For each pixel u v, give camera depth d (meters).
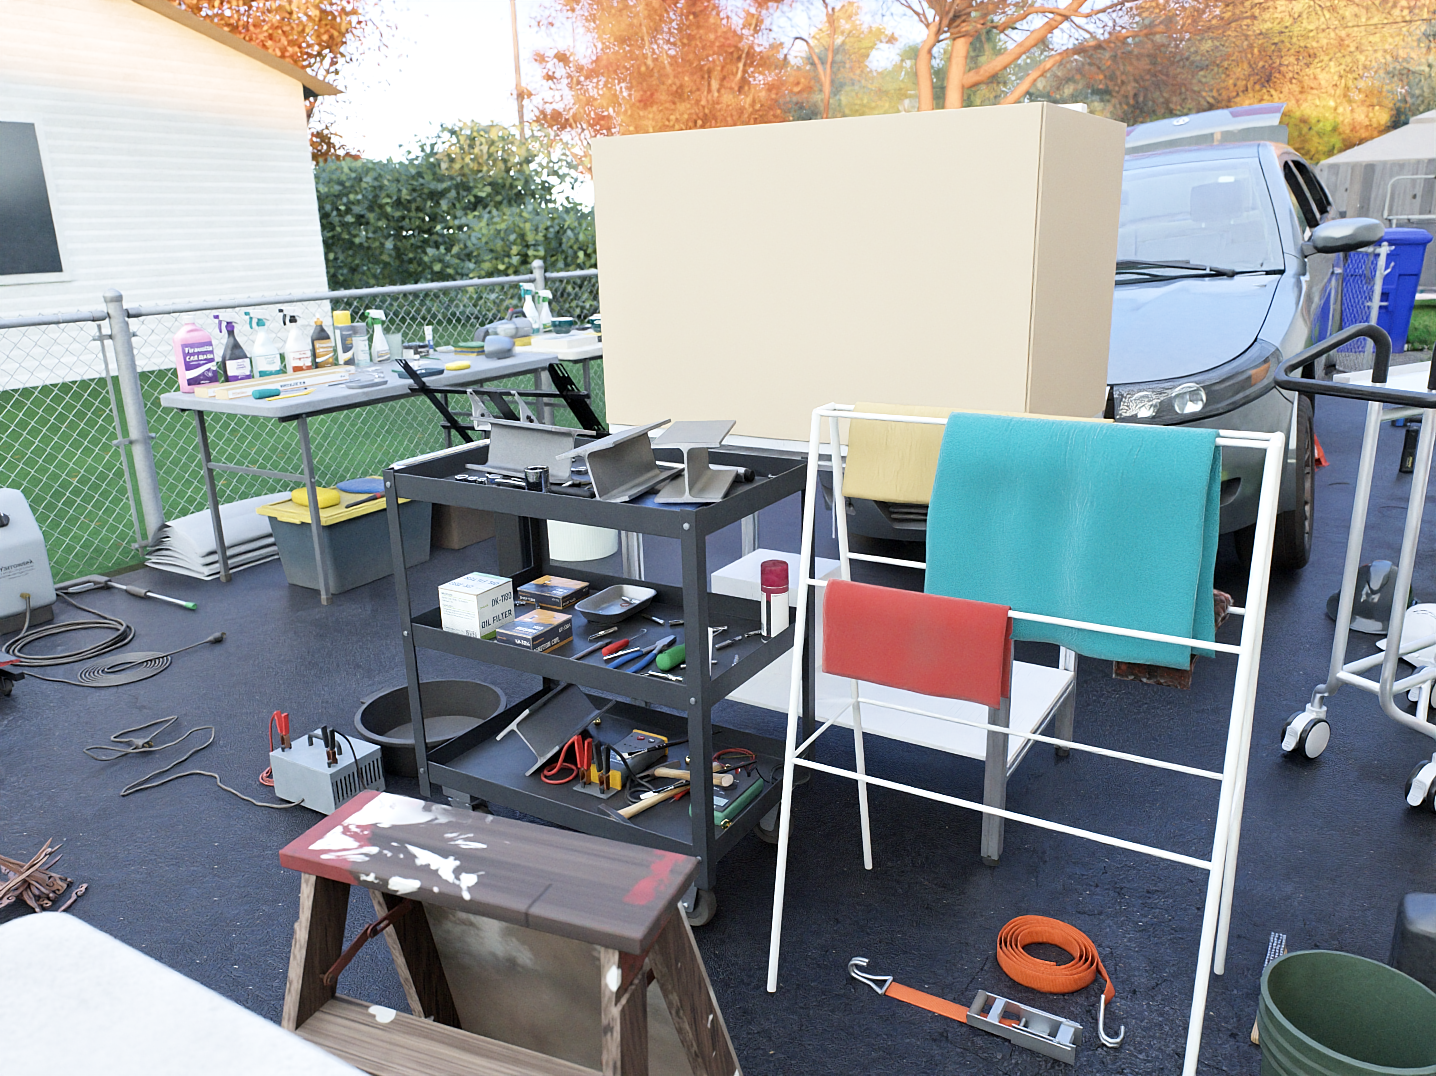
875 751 2.692
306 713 2.992
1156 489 1.460
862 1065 1.695
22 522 3.674
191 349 3.847
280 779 2.514
